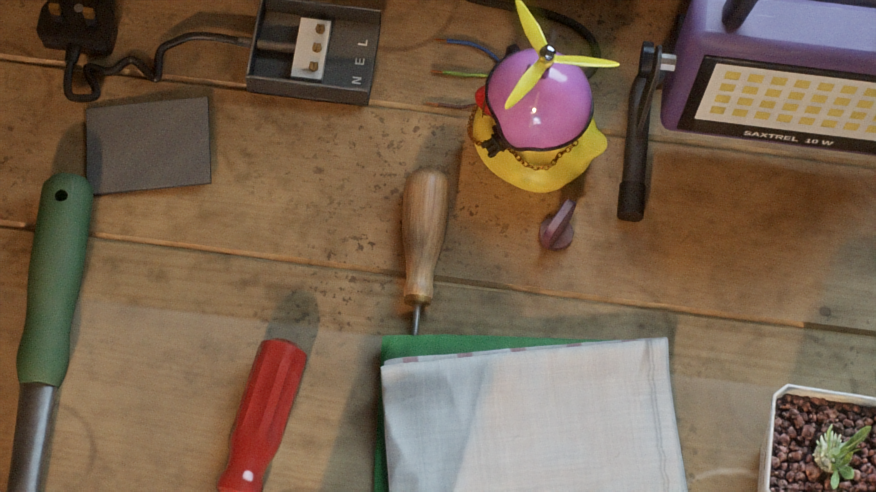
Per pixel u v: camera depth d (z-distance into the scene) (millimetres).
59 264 982
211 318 1005
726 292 1017
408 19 1084
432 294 1001
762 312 1012
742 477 973
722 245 1028
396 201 1036
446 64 1072
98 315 1004
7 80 1062
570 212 1005
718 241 1029
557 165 1006
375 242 1025
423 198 1007
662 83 1070
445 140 1052
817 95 930
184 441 976
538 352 979
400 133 1053
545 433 968
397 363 975
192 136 1041
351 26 1078
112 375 990
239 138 1050
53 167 1040
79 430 977
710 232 1032
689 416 987
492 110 977
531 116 962
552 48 931
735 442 981
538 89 957
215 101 1059
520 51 980
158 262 1018
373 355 998
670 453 971
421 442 964
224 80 1065
